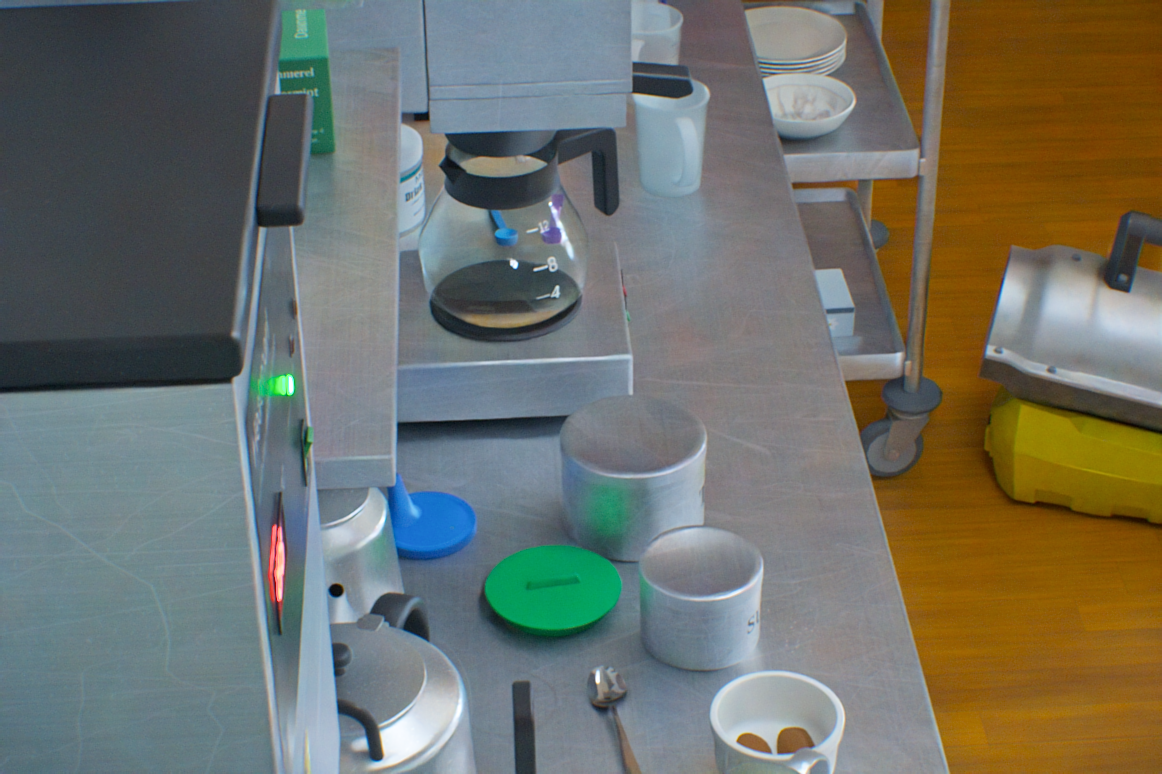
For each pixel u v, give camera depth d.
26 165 0.941
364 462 1.361
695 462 1.899
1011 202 4.238
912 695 1.785
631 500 1.888
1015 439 3.402
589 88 1.906
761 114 2.577
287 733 0.994
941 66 3.175
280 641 0.981
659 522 1.905
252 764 0.944
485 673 1.812
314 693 1.155
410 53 1.880
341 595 1.762
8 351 0.832
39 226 0.900
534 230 2.030
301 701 1.077
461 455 2.051
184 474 0.865
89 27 1.048
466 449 2.058
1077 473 3.394
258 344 0.941
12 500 0.866
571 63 1.893
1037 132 4.460
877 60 3.517
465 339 2.076
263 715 0.930
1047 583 3.332
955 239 4.131
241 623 0.904
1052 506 3.483
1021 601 3.300
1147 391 3.295
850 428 2.079
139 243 0.889
